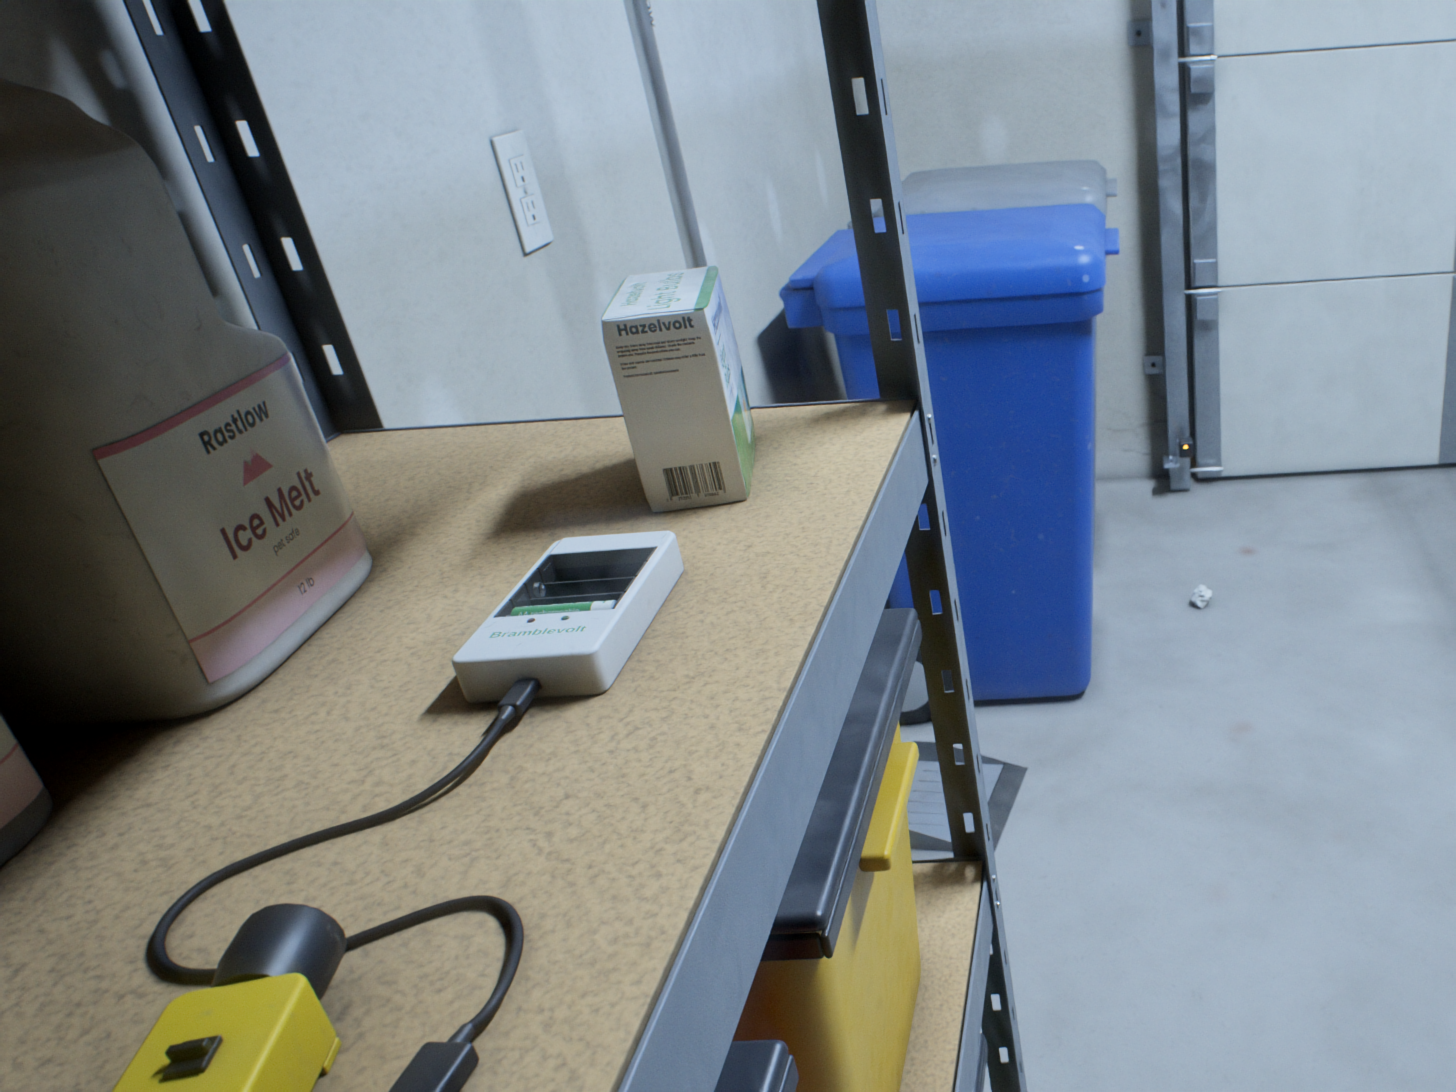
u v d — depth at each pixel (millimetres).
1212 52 2764
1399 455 3260
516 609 565
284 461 587
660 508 716
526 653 524
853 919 712
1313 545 2910
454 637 592
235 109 792
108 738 528
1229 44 2766
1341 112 2837
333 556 620
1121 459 3336
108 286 486
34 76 700
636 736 502
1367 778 2082
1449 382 3157
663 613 601
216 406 542
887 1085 820
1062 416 2032
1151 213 3014
